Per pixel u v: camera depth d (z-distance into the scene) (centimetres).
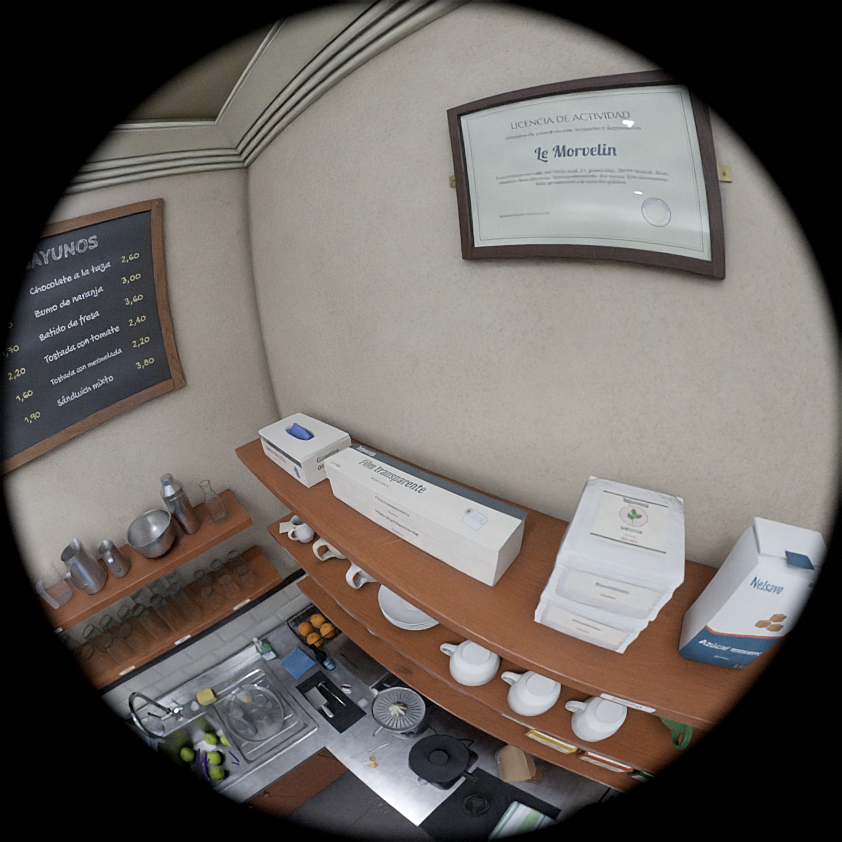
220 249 73.4
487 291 40.0
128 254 50.1
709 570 27.8
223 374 86.1
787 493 18.6
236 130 48.9
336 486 53.2
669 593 18.2
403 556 41.8
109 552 49.1
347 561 74.3
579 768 32.8
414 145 35.9
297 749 64.3
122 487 63.0
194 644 83.1
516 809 40.4
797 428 16.8
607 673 21.2
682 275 22.8
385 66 29.7
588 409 36.7
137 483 67.3
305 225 59.3
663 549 20.4
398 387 58.6
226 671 92.2
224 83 36.7
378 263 50.3
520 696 35.4
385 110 35.0
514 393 43.3
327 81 35.4
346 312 60.6
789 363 16.2
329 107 40.7
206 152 51.7
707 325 22.8
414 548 43.1
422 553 42.1
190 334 74.4
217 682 85.2
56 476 43.6
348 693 92.6
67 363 43.3
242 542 100.8
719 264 18.3
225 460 91.9
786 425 17.9
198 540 70.2
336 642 101.0
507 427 46.2
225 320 82.2
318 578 68.9
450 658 46.4
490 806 43.7
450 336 46.8
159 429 72.0
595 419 36.5
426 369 52.5
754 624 12.6
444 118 30.8
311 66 31.0
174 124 35.2
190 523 71.1
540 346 38.2
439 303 45.8
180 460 79.0
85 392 49.6
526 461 46.0
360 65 31.4
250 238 79.1
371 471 48.6
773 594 11.4
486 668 41.6
